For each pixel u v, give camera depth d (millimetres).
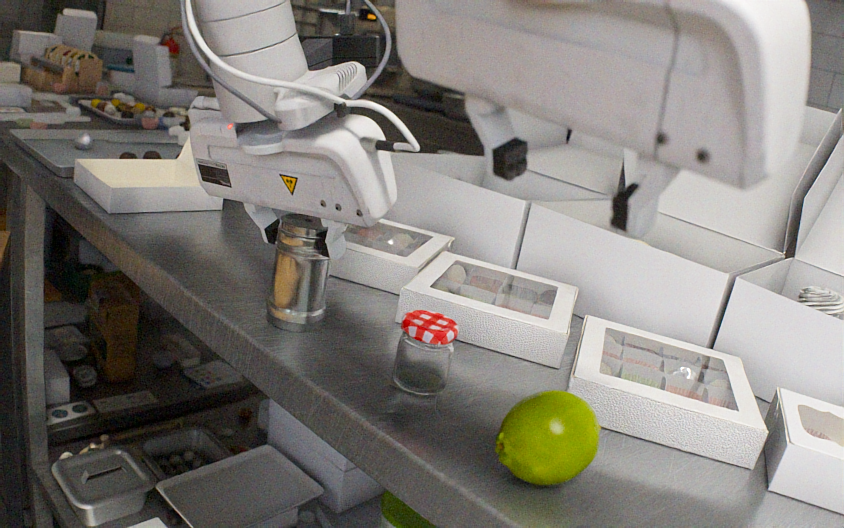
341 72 487
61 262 2293
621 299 732
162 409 1587
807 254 822
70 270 2173
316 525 1292
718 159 233
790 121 223
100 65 1865
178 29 4782
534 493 420
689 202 952
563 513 403
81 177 879
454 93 3552
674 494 442
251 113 487
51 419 1410
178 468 1331
